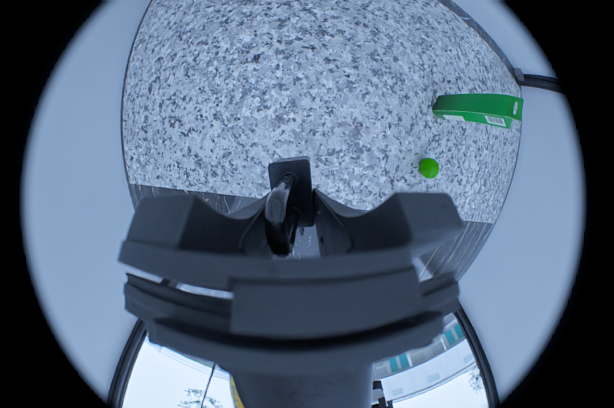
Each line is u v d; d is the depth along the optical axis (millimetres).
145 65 163
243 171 287
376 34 170
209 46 177
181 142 257
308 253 372
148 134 242
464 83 181
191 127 246
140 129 233
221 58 193
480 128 222
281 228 67
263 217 86
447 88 198
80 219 122
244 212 76
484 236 380
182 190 304
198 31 154
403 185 296
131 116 214
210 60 192
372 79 213
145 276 355
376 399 115
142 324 252
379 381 154
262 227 84
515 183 253
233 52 190
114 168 233
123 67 137
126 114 208
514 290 169
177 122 239
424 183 293
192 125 245
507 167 252
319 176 292
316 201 122
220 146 266
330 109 241
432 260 404
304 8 150
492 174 270
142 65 160
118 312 185
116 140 219
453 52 150
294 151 272
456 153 259
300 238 353
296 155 275
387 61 194
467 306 386
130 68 152
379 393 126
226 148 268
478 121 131
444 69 179
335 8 148
